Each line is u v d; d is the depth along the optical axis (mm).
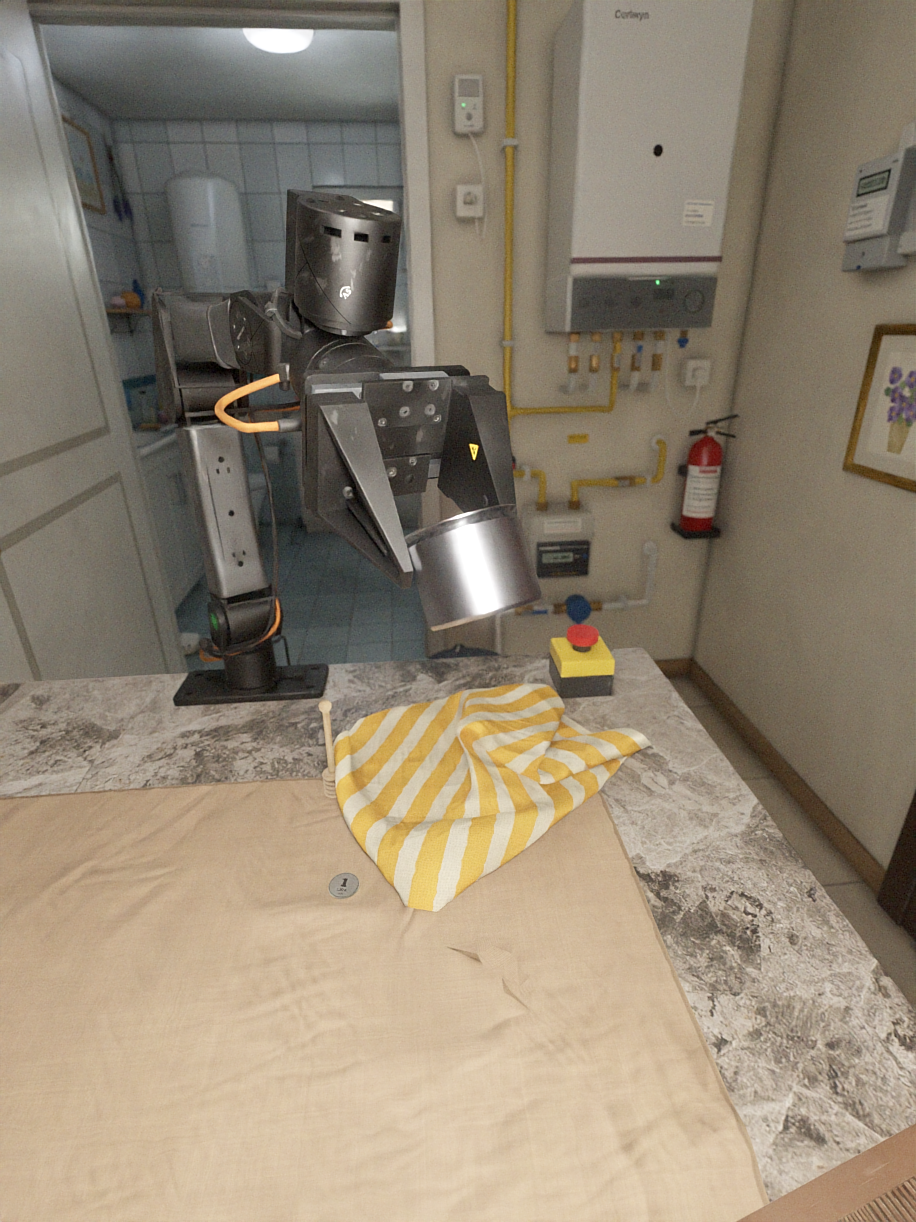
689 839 569
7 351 1305
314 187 3785
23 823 602
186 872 544
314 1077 392
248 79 3001
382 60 2818
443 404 359
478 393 345
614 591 2302
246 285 3656
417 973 454
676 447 2104
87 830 592
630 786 636
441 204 1749
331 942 479
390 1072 391
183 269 3534
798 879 526
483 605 286
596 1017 423
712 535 2108
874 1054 400
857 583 1533
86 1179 347
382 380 334
